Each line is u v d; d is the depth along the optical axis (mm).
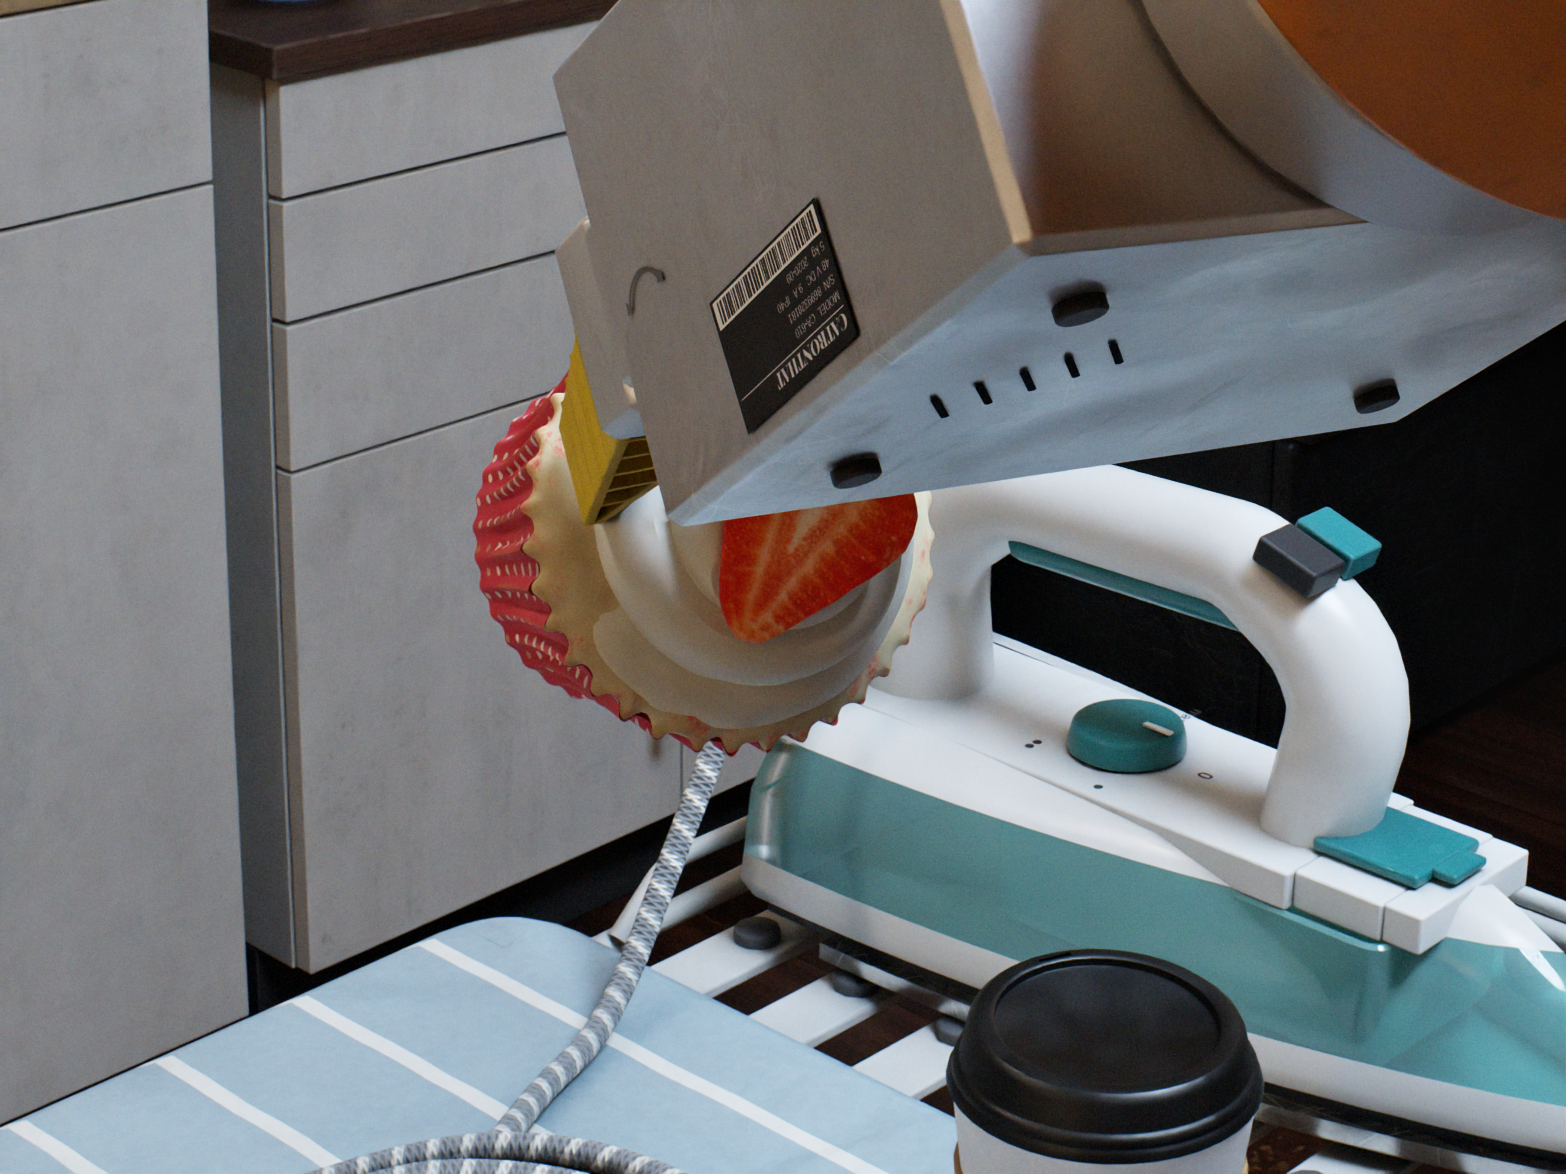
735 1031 882
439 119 2374
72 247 2129
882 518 473
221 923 2337
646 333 396
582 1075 857
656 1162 776
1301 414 436
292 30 2276
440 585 2463
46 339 2127
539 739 2577
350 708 2416
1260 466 2841
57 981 2230
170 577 2244
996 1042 679
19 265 2100
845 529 473
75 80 2106
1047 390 384
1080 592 3001
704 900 993
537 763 2580
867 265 353
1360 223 355
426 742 2482
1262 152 348
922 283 344
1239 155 348
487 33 2378
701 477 387
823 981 951
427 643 2464
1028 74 338
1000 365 367
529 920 935
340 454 2362
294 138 2275
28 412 2127
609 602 484
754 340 374
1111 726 933
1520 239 382
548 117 2457
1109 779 920
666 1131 833
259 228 2298
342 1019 878
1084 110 340
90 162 2128
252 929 2471
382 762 2451
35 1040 2224
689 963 957
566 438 476
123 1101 832
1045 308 350
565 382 463
